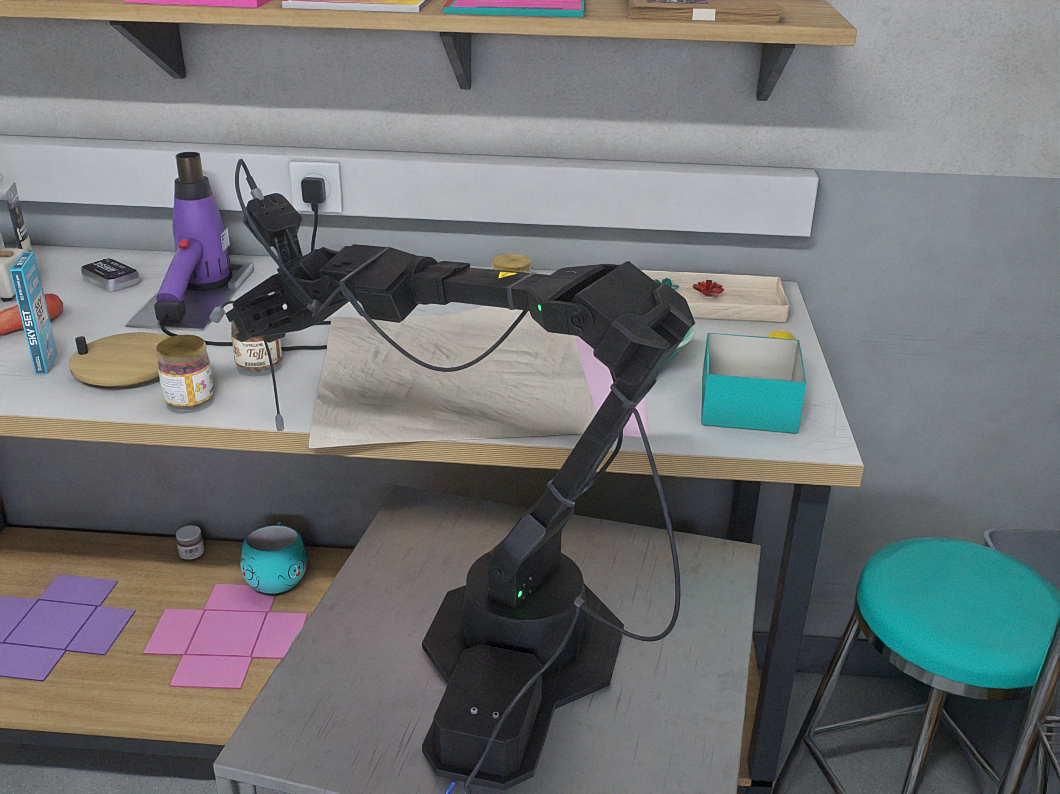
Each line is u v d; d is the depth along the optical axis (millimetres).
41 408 1360
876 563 1562
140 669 1815
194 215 1638
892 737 2057
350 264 1012
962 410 1883
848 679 2194
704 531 2060
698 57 1619
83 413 1351
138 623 1917
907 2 1556
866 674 2197
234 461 2069
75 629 1897
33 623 1908
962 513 1990
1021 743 1308
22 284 1375
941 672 1404
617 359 835
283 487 2091
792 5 1513
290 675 1065
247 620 1926
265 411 1364
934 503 1984
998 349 1819
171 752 1719
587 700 1043
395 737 997
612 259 1795
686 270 1794
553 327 856
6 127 1767
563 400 1402
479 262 1818
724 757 983
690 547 1265
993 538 1941
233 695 1766
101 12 1420
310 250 1833
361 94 1690
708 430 1343
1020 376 1840
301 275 1051
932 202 1701
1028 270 1744
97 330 1566
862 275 1772
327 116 1713
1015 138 1641
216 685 1782
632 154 1703
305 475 2072
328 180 1701
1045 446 1905
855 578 2086
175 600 1975
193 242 1645
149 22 1551
